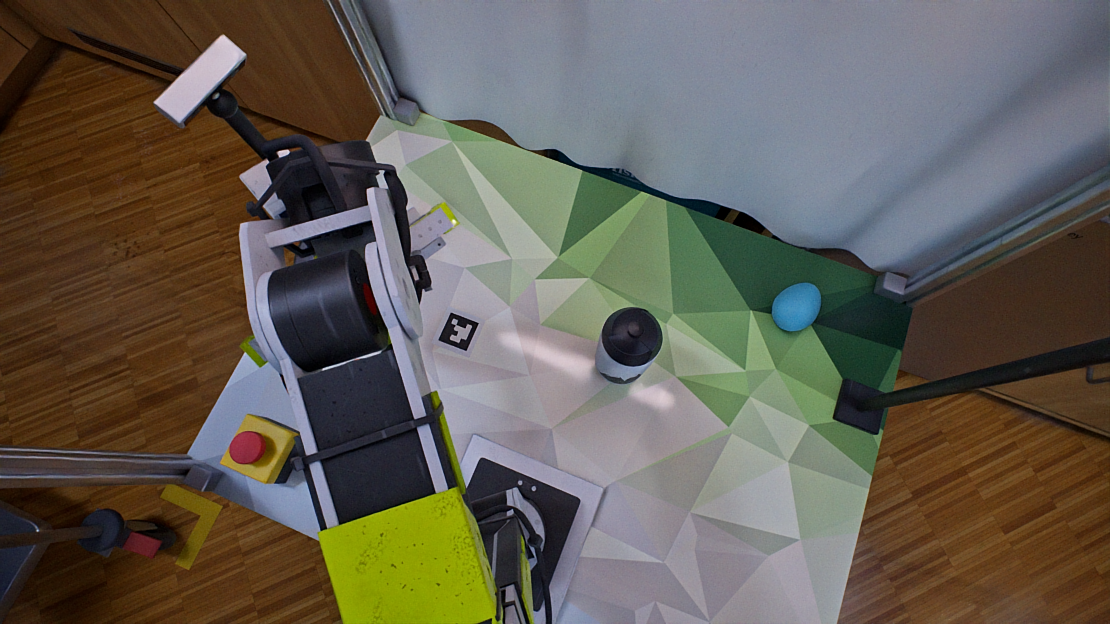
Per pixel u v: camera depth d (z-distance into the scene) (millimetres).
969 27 460
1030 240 610
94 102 1767
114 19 1430
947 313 1134
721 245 857
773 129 676
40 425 1492
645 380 800
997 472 1461
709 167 786
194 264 1618
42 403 1508
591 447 774
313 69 1281
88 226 1651
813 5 506
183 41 1398
